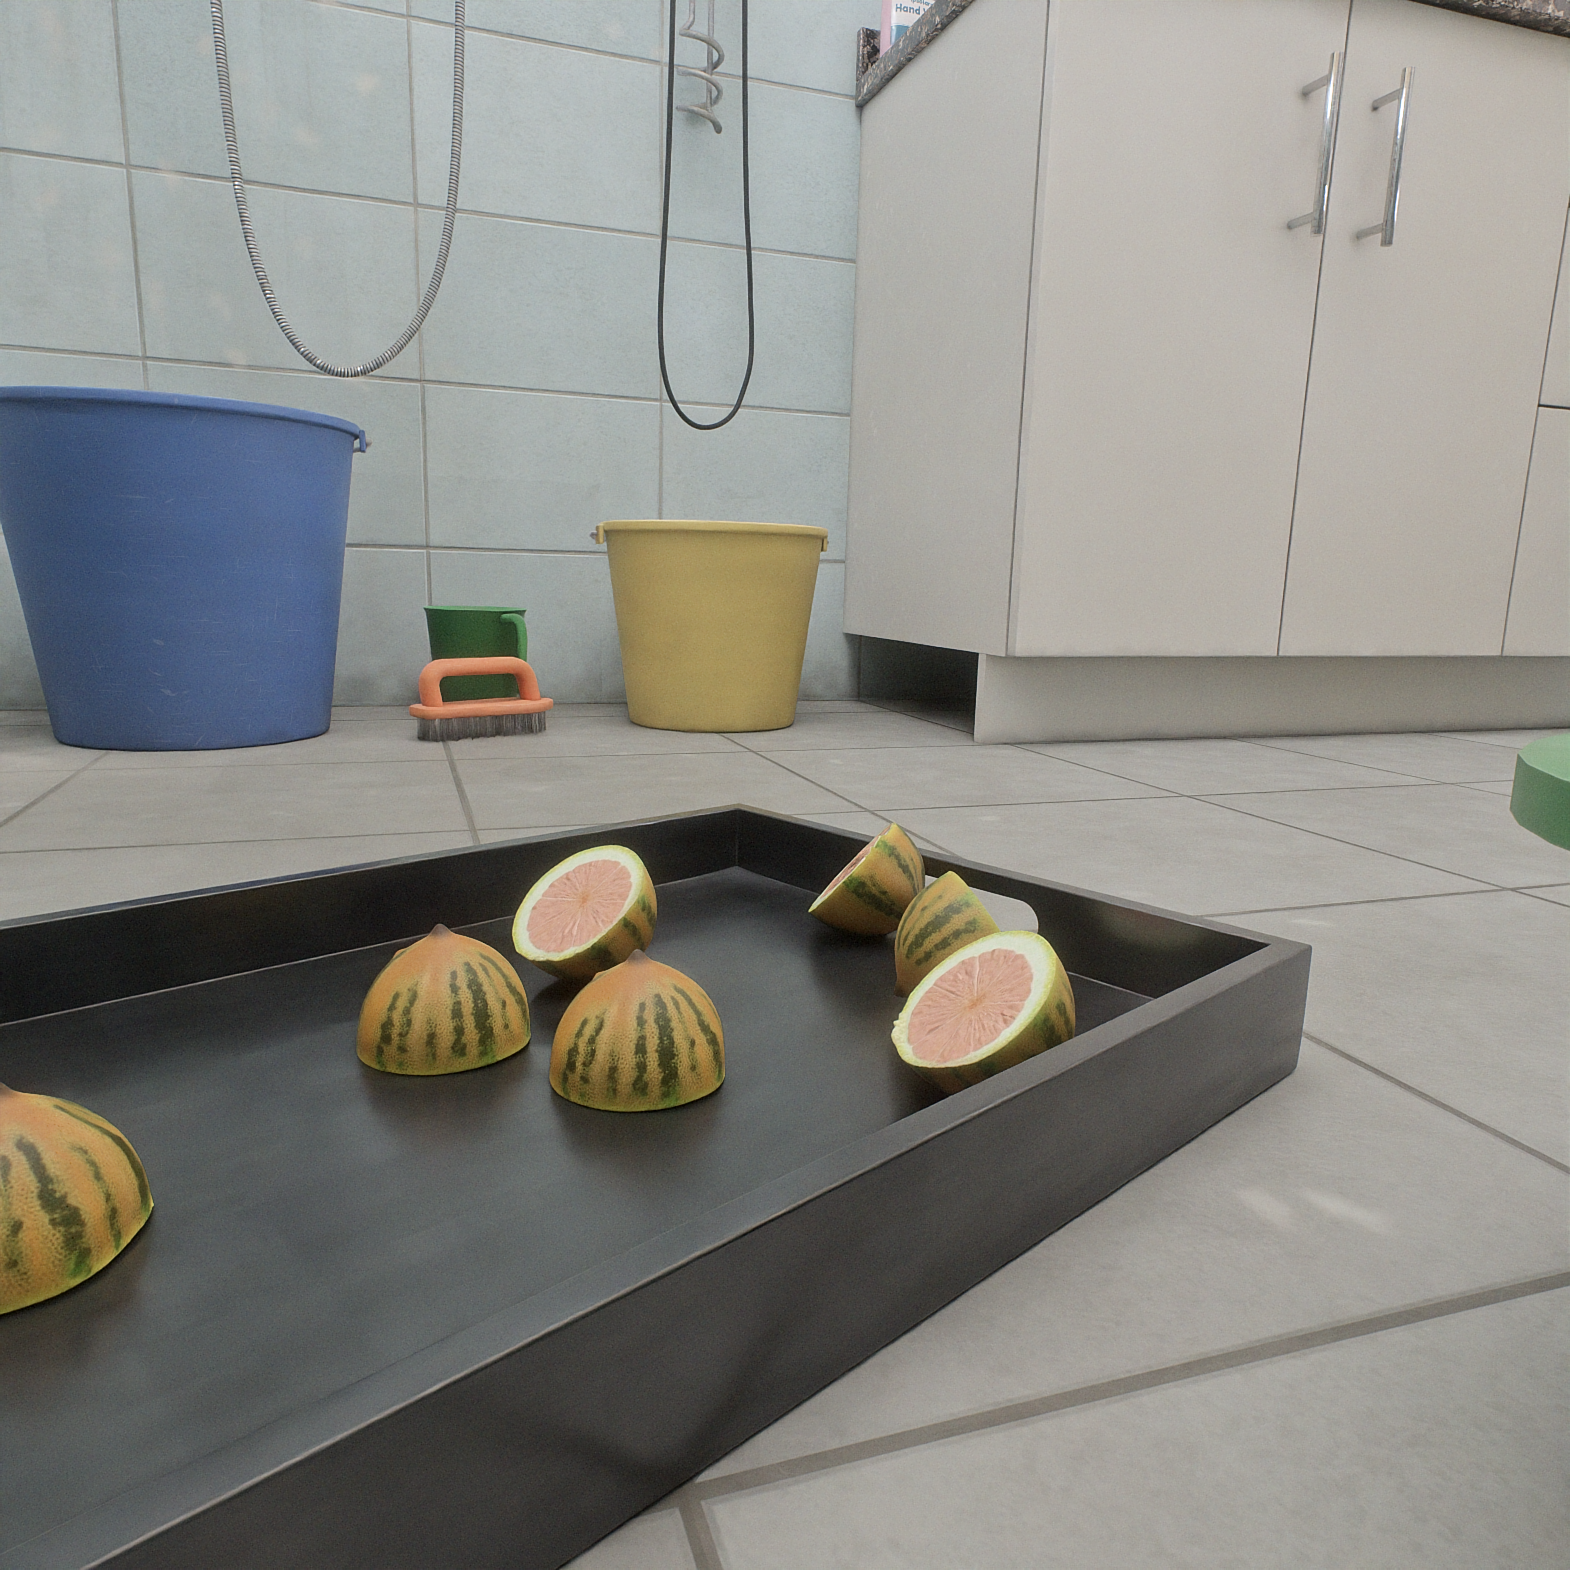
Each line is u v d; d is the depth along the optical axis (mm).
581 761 1071
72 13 1211
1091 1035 330
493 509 1439
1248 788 1022
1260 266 1193
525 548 1461
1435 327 1281
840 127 1496
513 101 1363
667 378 1413
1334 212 1210
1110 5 1086
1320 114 1183
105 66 1228
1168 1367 265
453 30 1329
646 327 1460
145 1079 366
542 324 1418
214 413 998
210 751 1071
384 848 725
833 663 1631
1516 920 633
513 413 1426
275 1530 167
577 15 1369
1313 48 1166
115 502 989
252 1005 429
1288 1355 271
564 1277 269
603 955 440
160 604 1022
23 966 407
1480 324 1301
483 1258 276
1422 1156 367
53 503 992
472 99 1348
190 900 442
